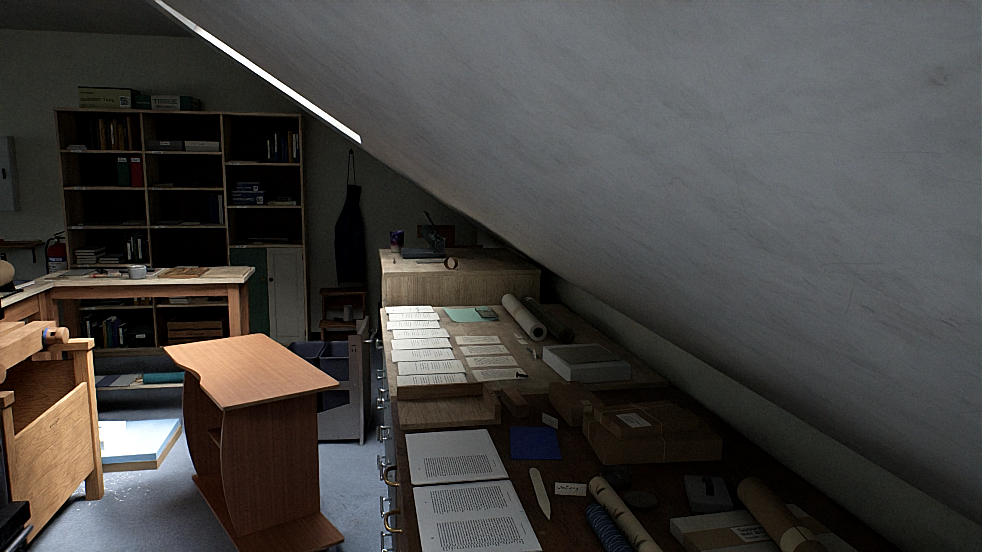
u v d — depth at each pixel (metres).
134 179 5.207
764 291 0.388
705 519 1.312
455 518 1.348
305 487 2.881
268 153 5.361
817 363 0.528
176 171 5.527
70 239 5.192
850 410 0.699
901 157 0.147
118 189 5.162
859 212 0.191
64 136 5.118
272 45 0.999
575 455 1.655
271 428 2.752
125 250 5.280
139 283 3.940
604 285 1.471
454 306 3.333
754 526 1.287
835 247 0.233
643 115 0.230
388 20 0.342
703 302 0.623
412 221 5.971
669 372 2.271
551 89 0.272
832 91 0.139
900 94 0.125
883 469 1.334
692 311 0.770
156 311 5.370
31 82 5.238
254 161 5.339
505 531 1.301
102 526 2.920
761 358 0.778
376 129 1.360
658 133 0.238
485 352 2.533
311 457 2.878
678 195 0.304
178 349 3.064
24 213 5.377
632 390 2.135
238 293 4.093
